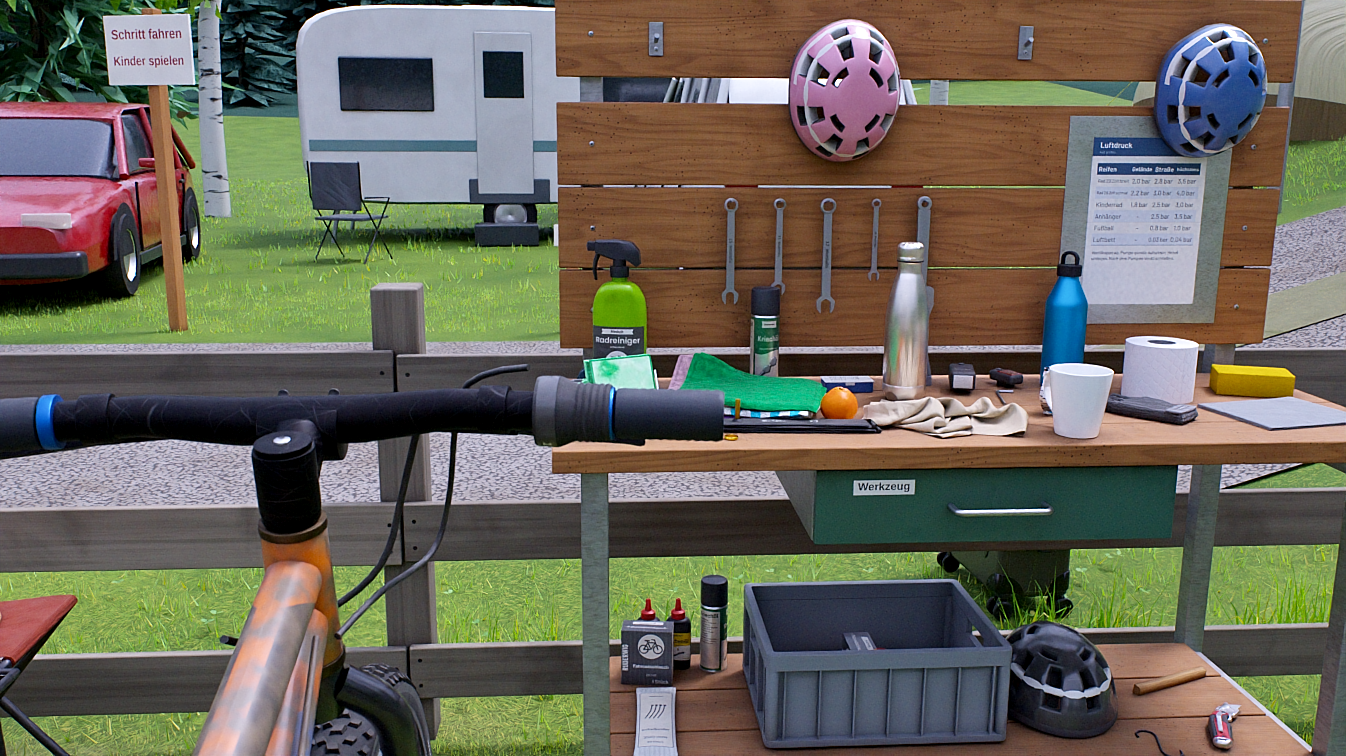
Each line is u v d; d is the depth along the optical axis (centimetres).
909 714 186.3
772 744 184.7
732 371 195.2
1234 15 199.8
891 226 203.6
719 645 211.4
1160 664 216.7
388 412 70.6
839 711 185.3
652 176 199.0
